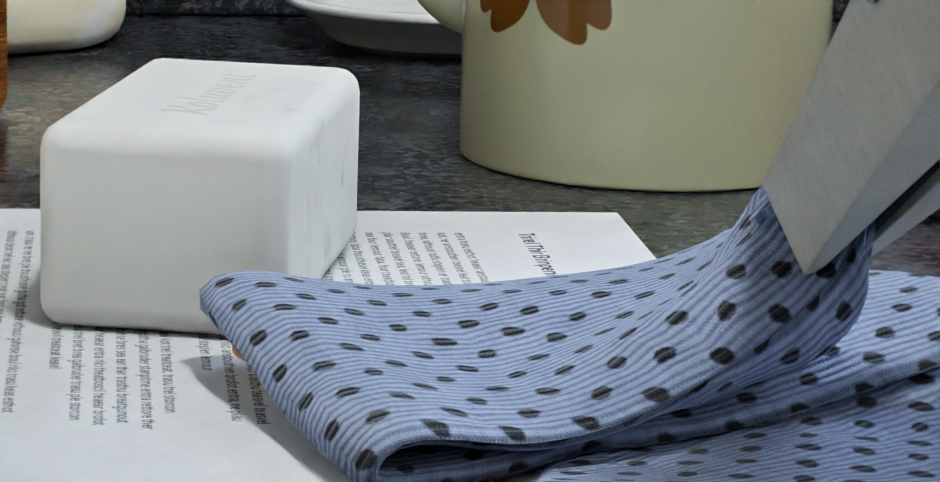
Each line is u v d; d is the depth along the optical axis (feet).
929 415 1.518
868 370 1.533
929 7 1.274
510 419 1.431
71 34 2.791
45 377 1.610
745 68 2.210
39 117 2.450
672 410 1.453
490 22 2.261
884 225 1.463
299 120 1.746
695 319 1.478
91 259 1.700
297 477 1.439
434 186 2.210
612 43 2.192
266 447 1.490
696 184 2.217
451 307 1.605
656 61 2.191
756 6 2.202
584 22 2.196
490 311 1.595
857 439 1.471
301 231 1.735
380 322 1.568
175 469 1.446
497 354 1.541
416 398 1.435
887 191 1.404
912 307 1.596
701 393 1.450
